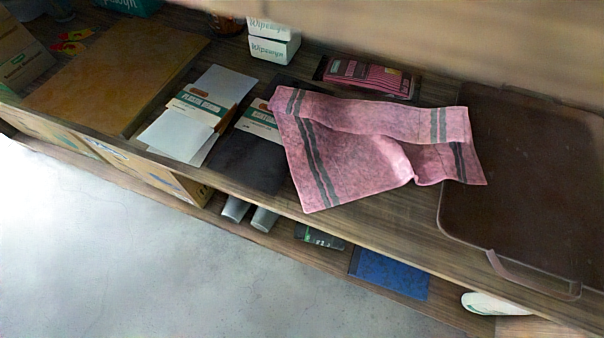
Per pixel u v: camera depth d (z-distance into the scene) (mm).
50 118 543
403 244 420
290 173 483
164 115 504
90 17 720
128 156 642
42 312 730
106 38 636
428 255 412
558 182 473
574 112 540
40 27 696
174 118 500
